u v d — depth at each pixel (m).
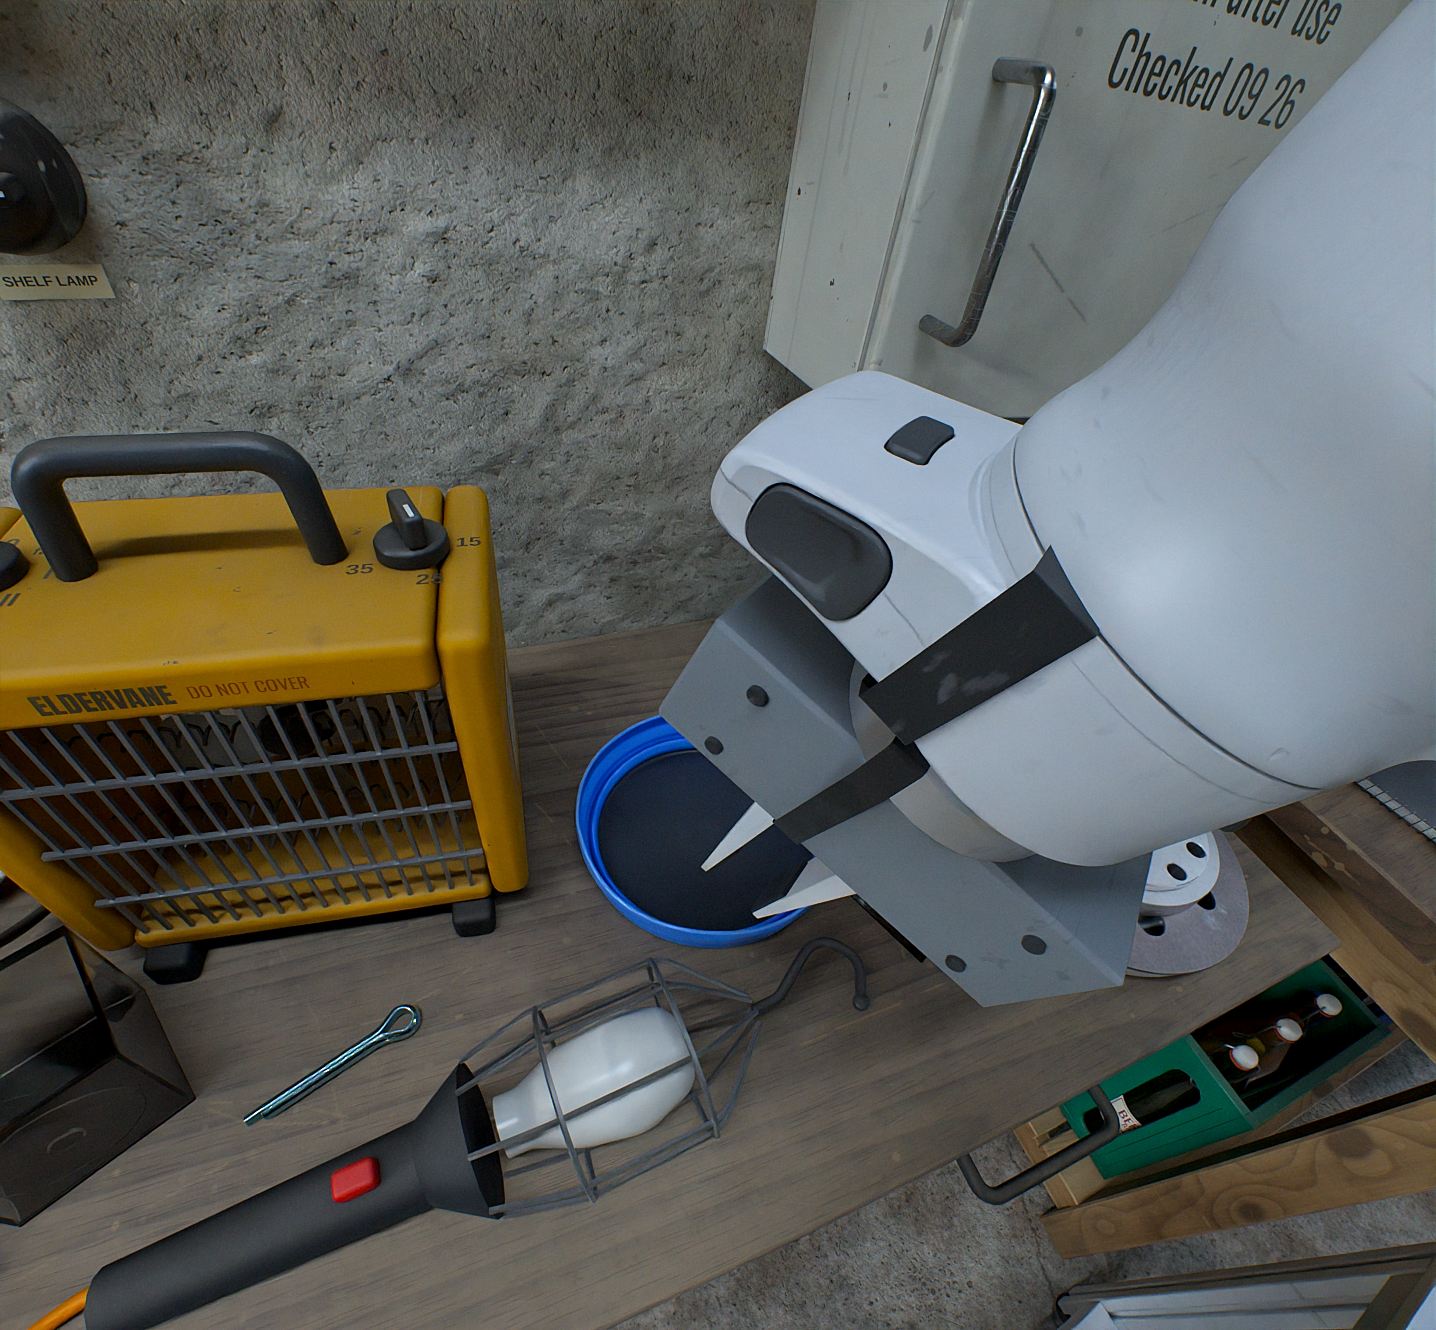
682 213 0.397
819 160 0.370
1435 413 0.063
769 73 0.361
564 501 0.506
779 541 0.136
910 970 0.409
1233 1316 0.647
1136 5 0.278
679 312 0.438
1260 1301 0.616
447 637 0.257
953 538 0.117
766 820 0.238
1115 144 0.320
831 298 0.385
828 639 0.178
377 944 0.383
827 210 0.372
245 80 0.291
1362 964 0.549
